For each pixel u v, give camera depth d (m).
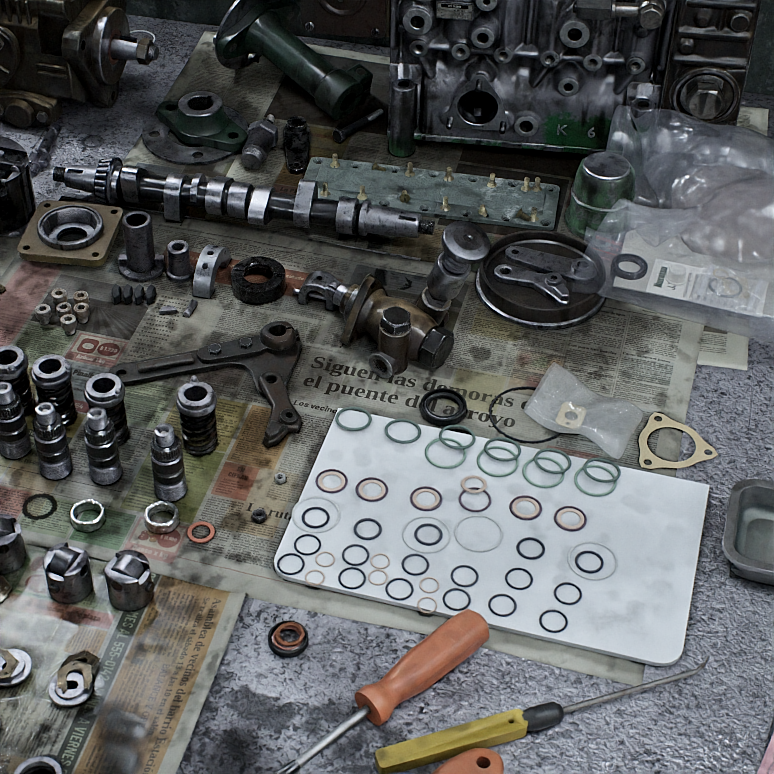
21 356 1.155
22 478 1.138
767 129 1.495
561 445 1.172
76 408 1.193
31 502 1.121
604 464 1.153
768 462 1.165
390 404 1.202
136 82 1.538
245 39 1.507
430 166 1.438
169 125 1.468
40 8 1.394
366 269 1.324
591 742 0.980
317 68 1.477
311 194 1.330
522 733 0.976
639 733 0.986
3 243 1.343
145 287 1.302
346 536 1.096
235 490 1.132
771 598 1.068
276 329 1.244
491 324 1.273
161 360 1.220
